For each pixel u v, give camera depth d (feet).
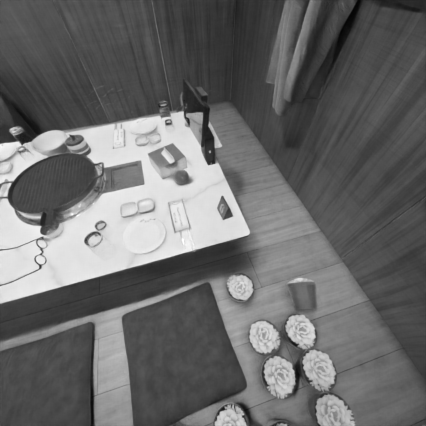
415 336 2.463
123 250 2.327
